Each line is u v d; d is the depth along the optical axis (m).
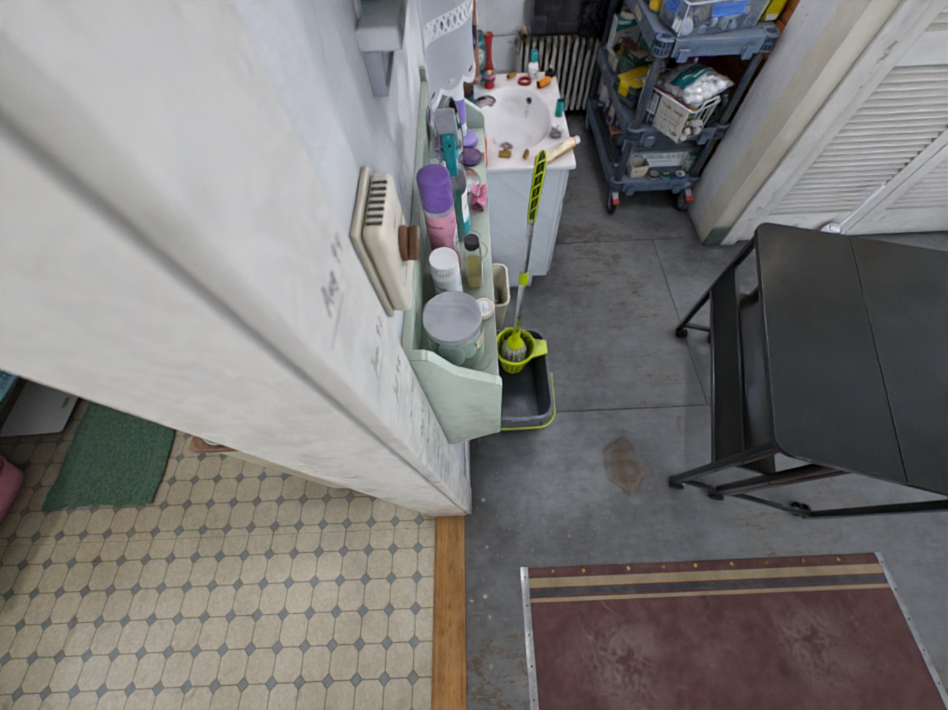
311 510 1.589
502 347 1.626
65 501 1.621
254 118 0.158
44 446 1.750
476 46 1.257
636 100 1.928
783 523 1.520
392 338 0.374
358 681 1.323
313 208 0.210
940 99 1.524
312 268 0.206
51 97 0.086
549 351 1.913
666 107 1.776
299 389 0.238
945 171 1.850
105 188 0.108
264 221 0.162
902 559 1.451
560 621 1.385
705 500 1.567
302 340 0.193
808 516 1.448
